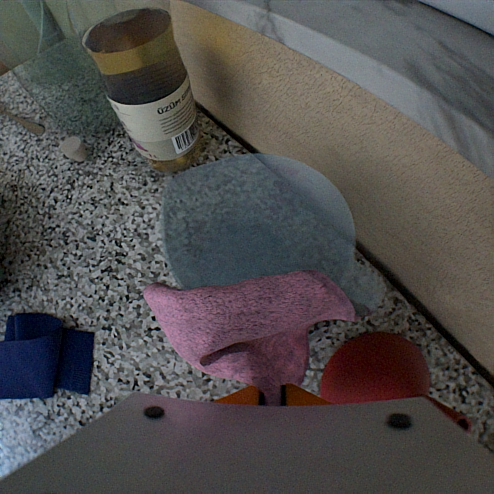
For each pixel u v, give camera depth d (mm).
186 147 291
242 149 329
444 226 130
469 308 125
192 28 280
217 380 187
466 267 120
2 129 466
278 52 194
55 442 167
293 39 138
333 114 182
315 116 202
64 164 381
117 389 197
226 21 223
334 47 117
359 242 236
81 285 272
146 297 141
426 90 86
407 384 107
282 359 157
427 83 87
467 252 117
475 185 100
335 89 166
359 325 182
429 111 88
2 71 1261
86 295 264
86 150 387
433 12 112
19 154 416
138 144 289
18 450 162
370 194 189
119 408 62
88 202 335
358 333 178
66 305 261
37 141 423
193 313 111
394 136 141
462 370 122
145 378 200
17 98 513
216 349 104
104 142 388
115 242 295
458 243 122
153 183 330
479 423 92
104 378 206
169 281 256
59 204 342
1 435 173
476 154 75
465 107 76
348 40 112
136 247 286
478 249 108
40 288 278
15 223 339
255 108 276
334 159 209
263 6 145
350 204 220
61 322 245
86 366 214
